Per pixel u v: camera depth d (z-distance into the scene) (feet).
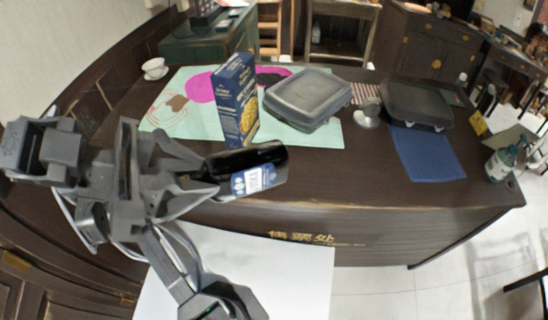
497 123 5.846
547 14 3.571
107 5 1.822
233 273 1.687
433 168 1.614
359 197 1.486
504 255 3.044
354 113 2.024
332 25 7.103
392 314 2.832
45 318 1.059
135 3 2.288
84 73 1.771
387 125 1.945
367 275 3.322
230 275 1.675
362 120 1.944
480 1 4.841
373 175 1.599
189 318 1.065
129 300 2.399
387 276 3.270
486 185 1.466
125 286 2.420
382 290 3.124
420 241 2.145
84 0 1.472
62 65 1.457
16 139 0.359
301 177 1.607
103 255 2.129
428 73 5.912
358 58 6.472
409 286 3.098
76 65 1.637
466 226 1.816
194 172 1.651
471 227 1.840
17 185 1.070
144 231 1.339
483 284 2.793
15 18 0.782
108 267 2.198
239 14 3.400
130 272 2.623
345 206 1.449
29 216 1.173
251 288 1.608
